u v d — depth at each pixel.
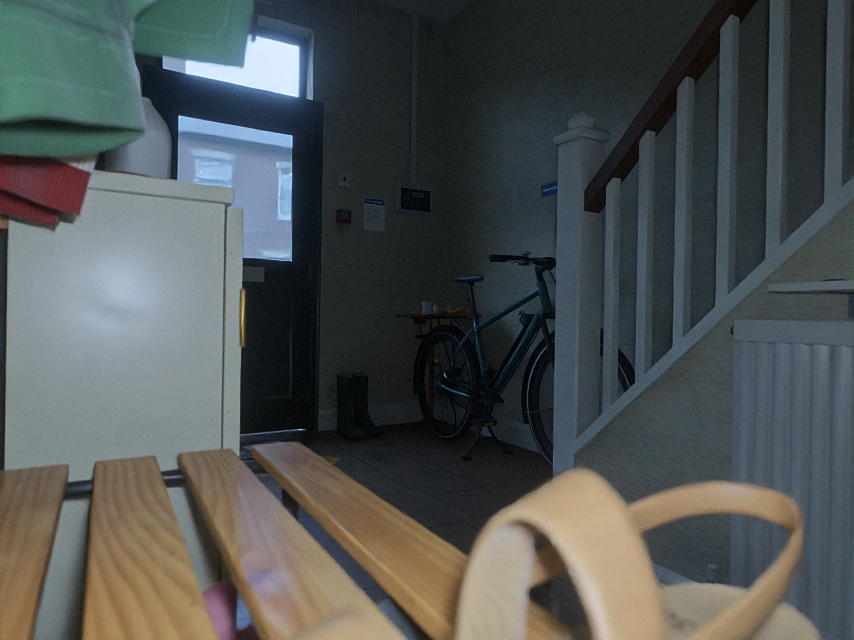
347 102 3.658
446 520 2.035
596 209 1.658
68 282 0.534
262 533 0.340
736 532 1.132
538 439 2.604
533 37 3.190
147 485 0.430
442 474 2.627
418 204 3.847
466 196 3.763
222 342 0.605
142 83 3.054
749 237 2.102
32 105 0.227
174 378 0.581
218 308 0.602
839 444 0.972
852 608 0.952
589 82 2.813
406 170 3.878
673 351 1.342
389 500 2.245
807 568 1.018
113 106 0.272
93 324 0.545
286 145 3.480
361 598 0.264
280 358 3.461
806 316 1.102
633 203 2.567
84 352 0.541
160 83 3.108
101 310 0.548
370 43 3.735
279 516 0.369
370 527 0.353
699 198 2.281
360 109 3.704
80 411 0.540
